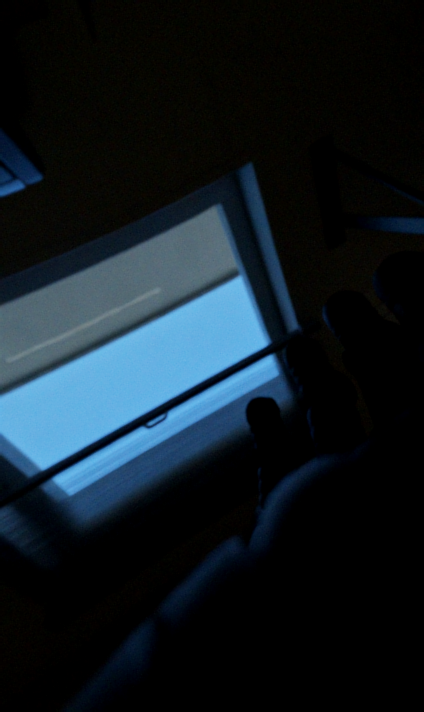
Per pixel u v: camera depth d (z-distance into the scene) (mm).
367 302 91
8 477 800
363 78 603
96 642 950
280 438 95
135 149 535
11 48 463
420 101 650
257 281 792
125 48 492
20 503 830
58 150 509
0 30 447
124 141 527
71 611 810
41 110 489
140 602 974
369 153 657
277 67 556
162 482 785
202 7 503
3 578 790
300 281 721
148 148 539
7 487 809
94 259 663
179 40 507
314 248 699
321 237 694
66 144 509
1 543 751
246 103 559
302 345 98
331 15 556
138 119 523
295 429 850
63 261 649
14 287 644
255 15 525
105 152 525
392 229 554
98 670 903
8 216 521
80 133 509
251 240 747
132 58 498
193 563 989
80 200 538
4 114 353
